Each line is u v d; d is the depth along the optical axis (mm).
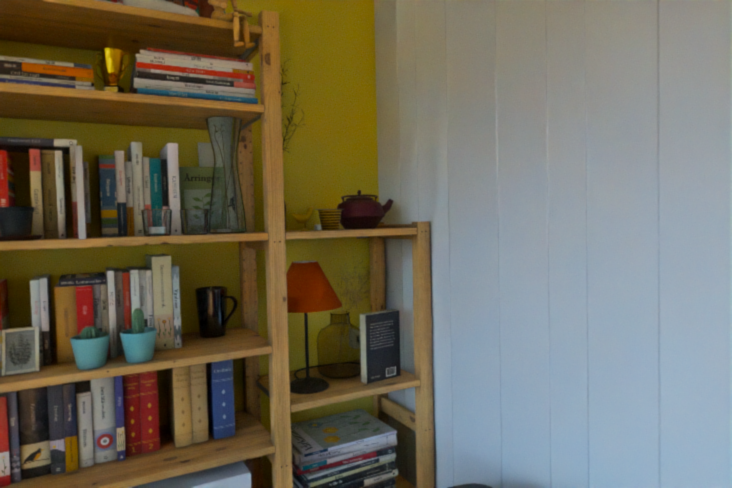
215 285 1562
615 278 1013
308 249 1699
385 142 1764
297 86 1670
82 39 1297
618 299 1009
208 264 1551
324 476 1435
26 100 1123
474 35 1346
